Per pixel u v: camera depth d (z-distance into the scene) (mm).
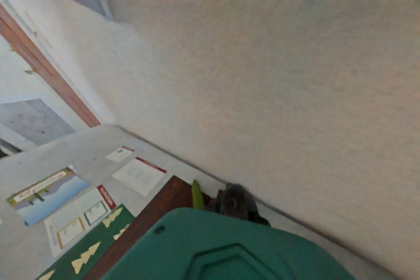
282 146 220
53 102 1106
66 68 524
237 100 207
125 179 389
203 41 174
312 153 199
